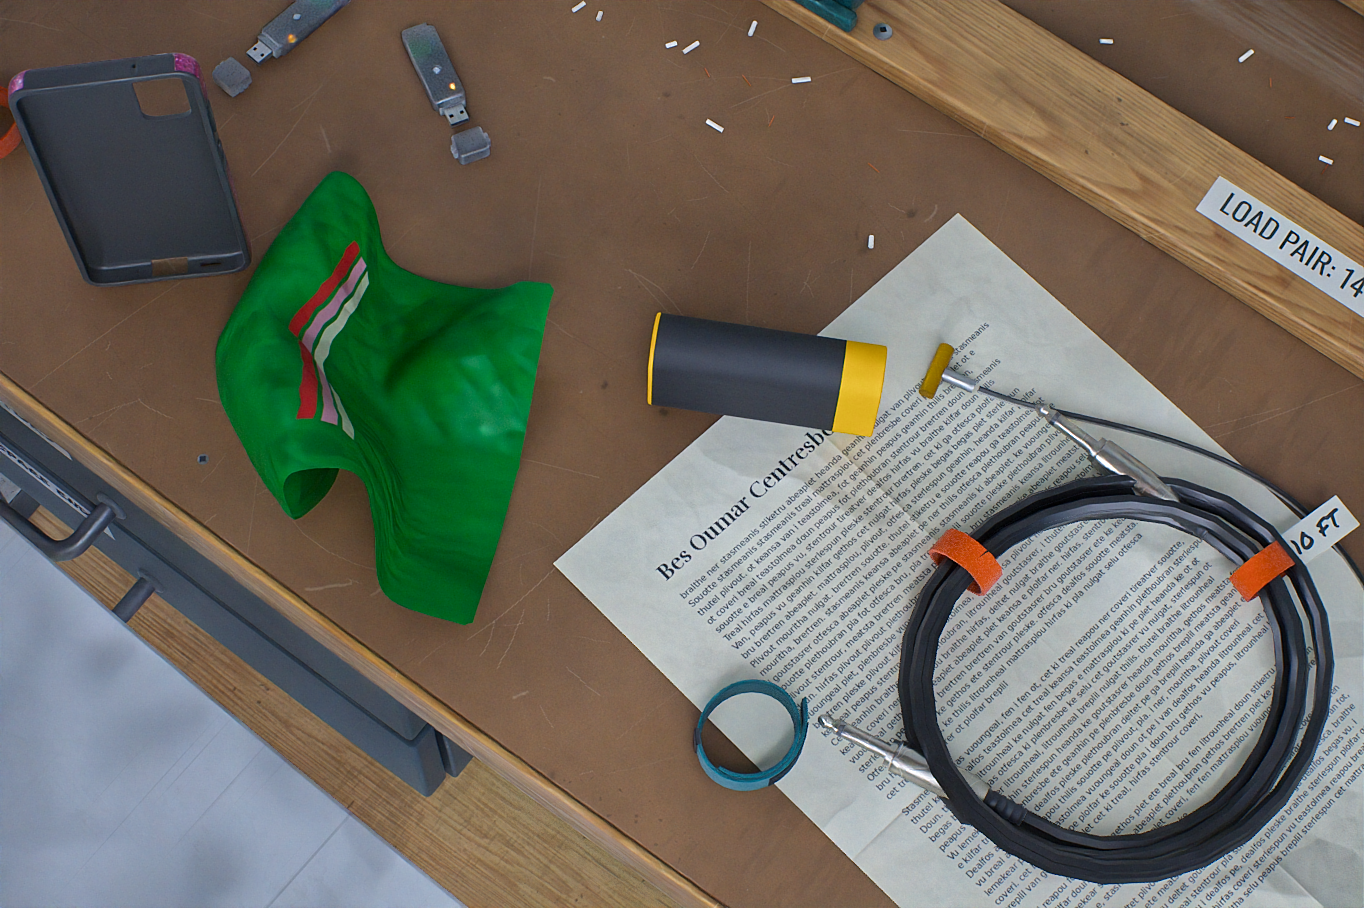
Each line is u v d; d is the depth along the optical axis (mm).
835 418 918
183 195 919
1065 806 877
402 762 1064
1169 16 1032
